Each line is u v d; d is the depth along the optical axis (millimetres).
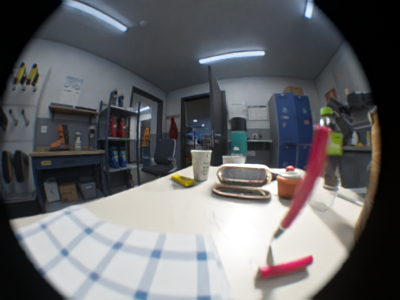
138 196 240
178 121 2751
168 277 54
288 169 192
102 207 162
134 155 5342
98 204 168
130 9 455
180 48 1306
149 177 2876
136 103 3564
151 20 709
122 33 800
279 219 123
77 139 1004
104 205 171
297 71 1156
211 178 413
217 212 182
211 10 581
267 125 1812
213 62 1634
